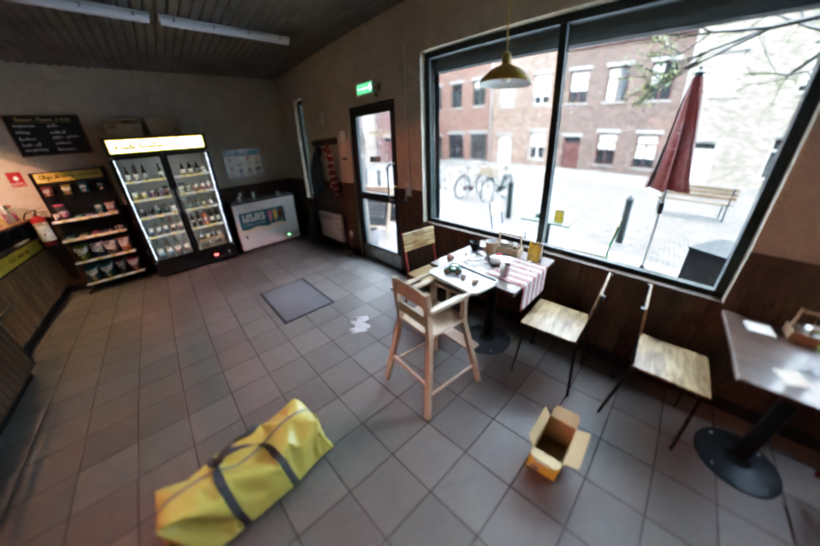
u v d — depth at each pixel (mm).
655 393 1741
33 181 2751
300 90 3932
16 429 1461
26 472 1237
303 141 4536
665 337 1703
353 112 3269
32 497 1134
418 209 3023
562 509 1171
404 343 2378
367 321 2678
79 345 2262
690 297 1529
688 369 1342
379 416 1708
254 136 4514
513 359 1992
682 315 1590
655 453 1368
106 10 1761
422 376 2028
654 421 1549
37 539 989
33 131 2653
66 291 3232
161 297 3136
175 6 1917
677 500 1147
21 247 2549
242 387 1889
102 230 3330
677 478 1237
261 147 4661
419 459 1443
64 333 2431
